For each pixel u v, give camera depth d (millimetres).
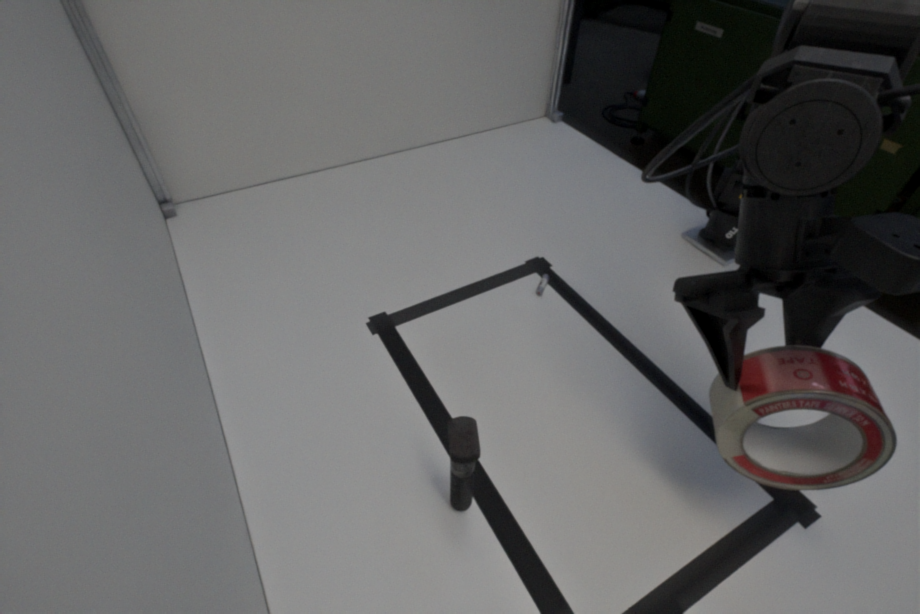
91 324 253
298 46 807
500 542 472
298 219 839
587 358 634
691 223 851
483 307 697
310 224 830
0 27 309
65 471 169
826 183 289
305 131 895
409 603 435
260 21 762
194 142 818
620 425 565
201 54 751
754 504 504
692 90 2203
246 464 524
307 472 518
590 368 623
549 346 647
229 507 428
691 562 463
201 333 653
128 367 288
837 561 468
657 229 837
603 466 529
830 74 302
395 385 599
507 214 862
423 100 972
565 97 3014
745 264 379
